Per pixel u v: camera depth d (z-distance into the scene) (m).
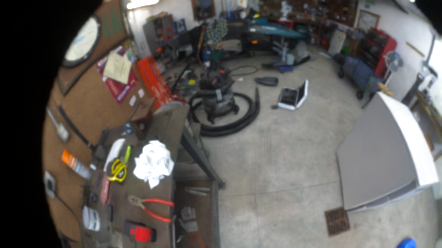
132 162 0.359
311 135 1.473
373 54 1.744
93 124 0.385
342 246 0.868
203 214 0.870
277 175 1.240
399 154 0.483
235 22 1.701
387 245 0.756
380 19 1.063
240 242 0.942
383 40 1.228
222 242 0.937
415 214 0.830
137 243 0.224
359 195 0.846
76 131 0.168
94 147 0.301
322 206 1.079
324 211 1.054
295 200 1.119
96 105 0.386
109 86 0.474
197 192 0.934
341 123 1.584
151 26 2.021
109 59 0.363
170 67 2.774
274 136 1.463
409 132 0.463
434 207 0.724
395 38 1.039
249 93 1.863
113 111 0.577
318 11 2.836
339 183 1.180
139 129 0.354
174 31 3.001
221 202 1.113
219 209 1.081
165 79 2.280
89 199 0.242
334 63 2.755
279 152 1.362
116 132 0.446
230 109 1.511
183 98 1.709
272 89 1.916
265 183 1.203
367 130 0.812
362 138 0.879
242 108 1.694
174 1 1.886
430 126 0.992
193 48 2.064
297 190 1.164
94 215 0.198
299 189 1.168
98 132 0.442
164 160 0.321
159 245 0.236
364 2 1.064
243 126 1.481
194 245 0.727
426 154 0.382
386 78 1.868
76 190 0.202
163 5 1.827
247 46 1.975
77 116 0.220
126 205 0.278
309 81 2.091
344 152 1.164
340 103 1.808
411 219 0.817
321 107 1.729
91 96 0.315
